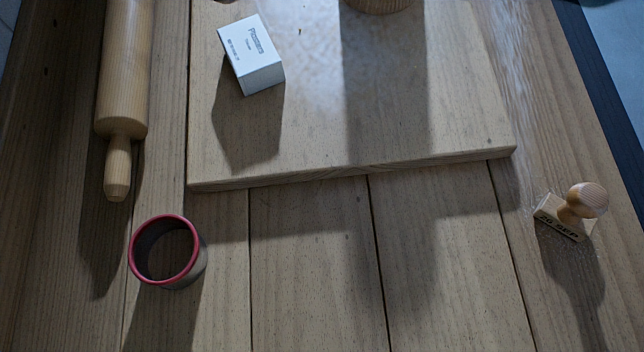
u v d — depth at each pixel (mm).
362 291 427
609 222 434
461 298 417
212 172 466
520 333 401
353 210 461
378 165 457
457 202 455
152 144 514
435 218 450
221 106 498
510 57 521
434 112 472
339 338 412
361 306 422
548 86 501
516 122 486
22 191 470
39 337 436
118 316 437
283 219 464
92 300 446
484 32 539
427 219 451
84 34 593
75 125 534
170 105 534
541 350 394
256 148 473
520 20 541
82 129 531
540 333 399
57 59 557
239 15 551
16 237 454
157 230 453
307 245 450
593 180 452
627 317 399
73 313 442
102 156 513
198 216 473
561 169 460
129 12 530
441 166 473
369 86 493
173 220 442
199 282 444
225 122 489
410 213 455
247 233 461
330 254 445
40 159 504
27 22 513
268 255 450
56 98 546
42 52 528
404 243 443
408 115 474
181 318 431
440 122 467
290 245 452
